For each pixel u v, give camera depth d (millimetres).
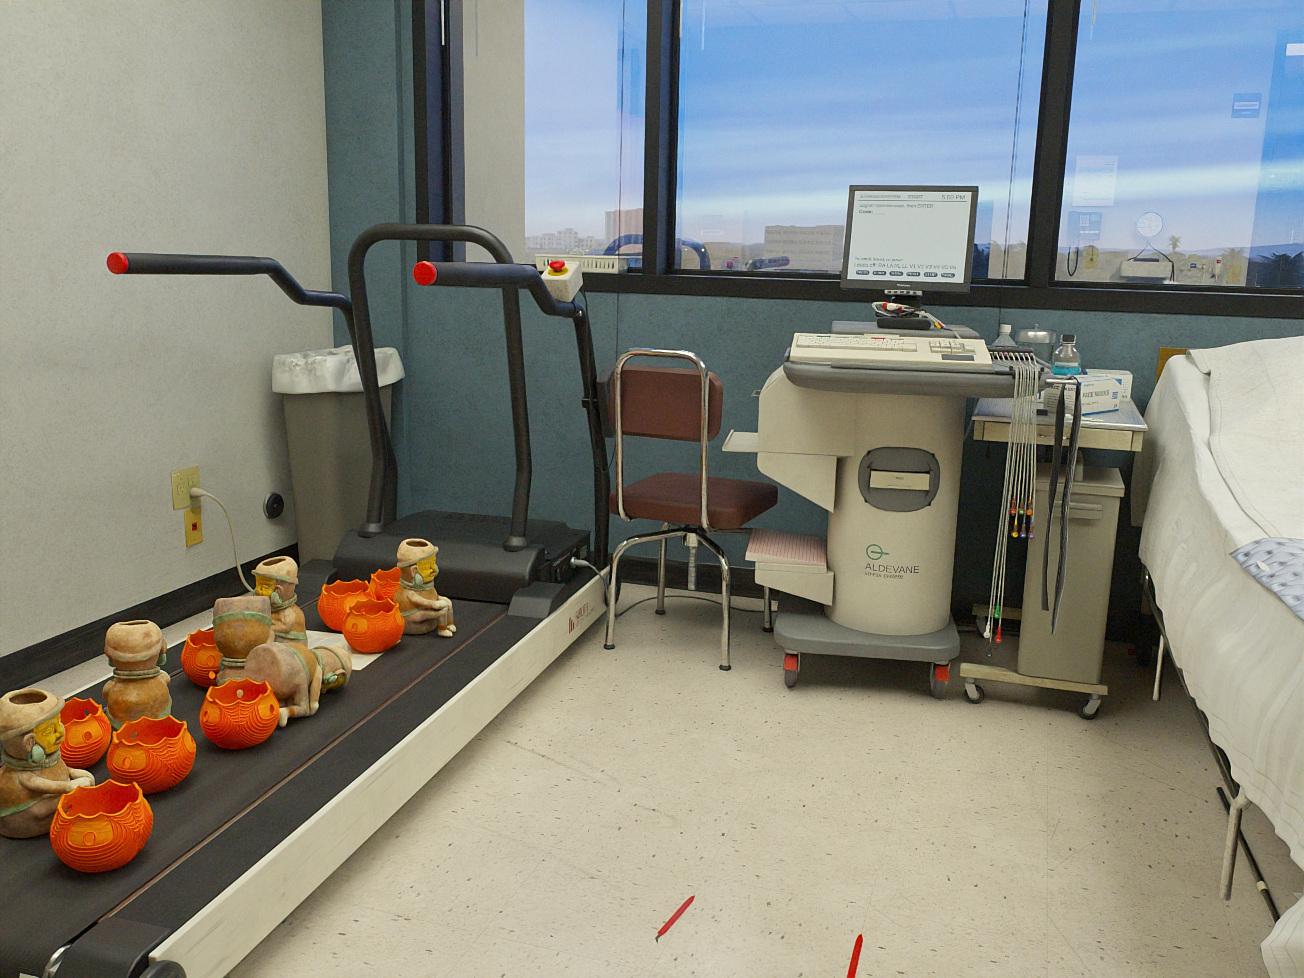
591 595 3354
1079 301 3348
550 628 3033
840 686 3083
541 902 2044
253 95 3589
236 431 3651
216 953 1714
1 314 2789
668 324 3752
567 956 1892
